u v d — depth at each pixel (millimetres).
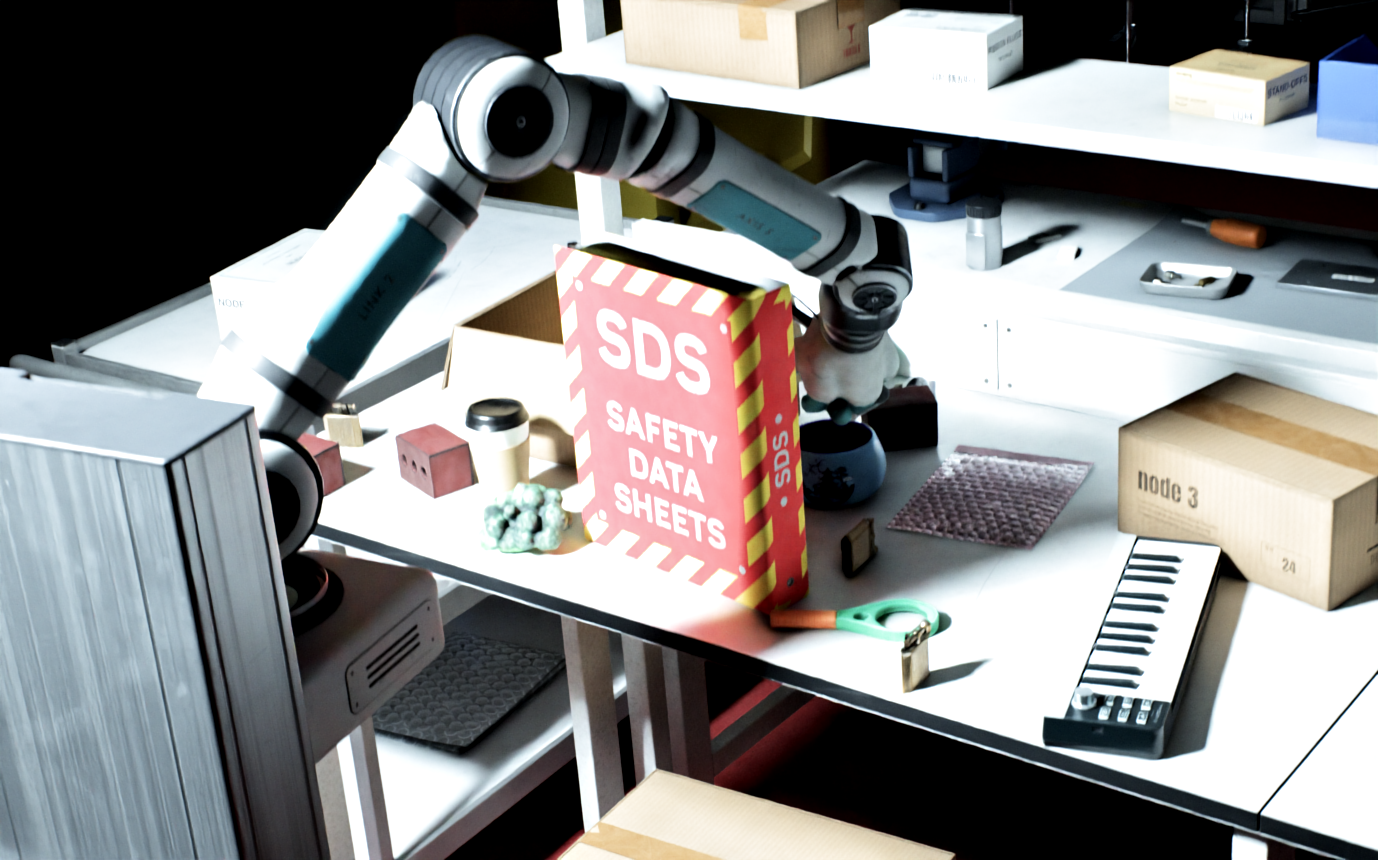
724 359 1901
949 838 3176
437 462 2249
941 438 2309
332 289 1624
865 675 1868
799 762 3392
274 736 1536
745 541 1966
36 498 1465
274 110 7127
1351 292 2586
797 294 2518
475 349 2307
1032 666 1861
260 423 1616
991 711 1799
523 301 2420
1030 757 1759
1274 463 1941
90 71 6661
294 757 1561
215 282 2791
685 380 1950
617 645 3425
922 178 2996
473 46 1655
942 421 2349
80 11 6582
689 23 2411
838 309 1923
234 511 1464
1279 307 2577
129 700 1505
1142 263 2750
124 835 1567
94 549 1459
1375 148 2002
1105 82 2278
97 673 1509
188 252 5980
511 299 2401
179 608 1444
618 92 1701
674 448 1995
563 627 2865
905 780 3324
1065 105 2210
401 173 1630
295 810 1570
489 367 2297
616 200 2717
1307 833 1619
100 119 6720
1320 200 5680
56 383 1554
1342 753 1704
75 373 2707
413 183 1629
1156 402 2274
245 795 1515
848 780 3335
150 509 1419
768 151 4959
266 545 1502
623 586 2051
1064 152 6234
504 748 3169
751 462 1922
